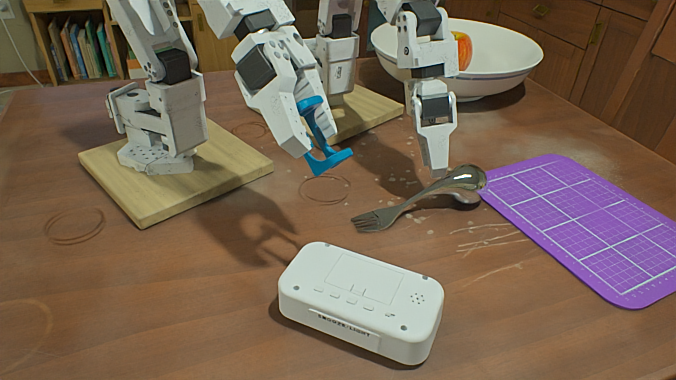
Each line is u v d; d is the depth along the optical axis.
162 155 0.545
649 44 0.872
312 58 0.398
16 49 2.377
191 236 0.480
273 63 0.348
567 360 0.376
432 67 0.481
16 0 2.339
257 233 0.488
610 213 0.535
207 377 0.351
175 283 0.427
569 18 1.829
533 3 1.996
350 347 0.378
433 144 0.487
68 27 2.322
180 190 0.516
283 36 0.378
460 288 0.436
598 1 1.692
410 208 0.534
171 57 0.468
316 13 2.884
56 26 2.380
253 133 0.663
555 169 0.609
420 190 0.564
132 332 0.381
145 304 0.406
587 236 0.500
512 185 0.574
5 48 2.441
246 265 0.449
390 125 0.699
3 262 0.439
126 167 0.549
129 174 0.537
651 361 0.378
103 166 0.549
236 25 0.373
